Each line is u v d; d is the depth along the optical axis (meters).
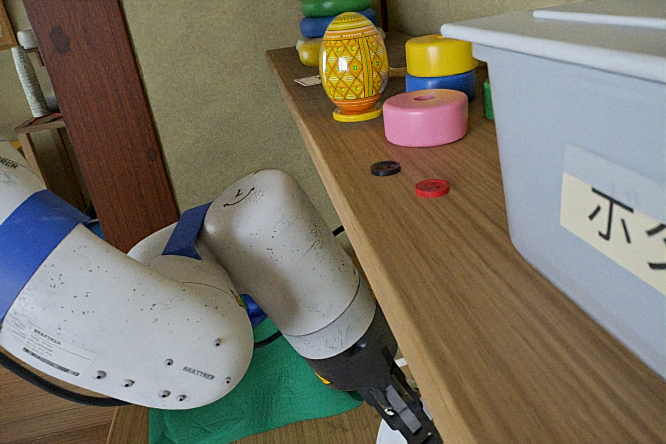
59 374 0.267
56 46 0.768
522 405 0.120
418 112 0.282
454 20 0.578
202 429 0.590
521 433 0.113
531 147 0.142
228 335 0.294
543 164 0.139
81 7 0.754
